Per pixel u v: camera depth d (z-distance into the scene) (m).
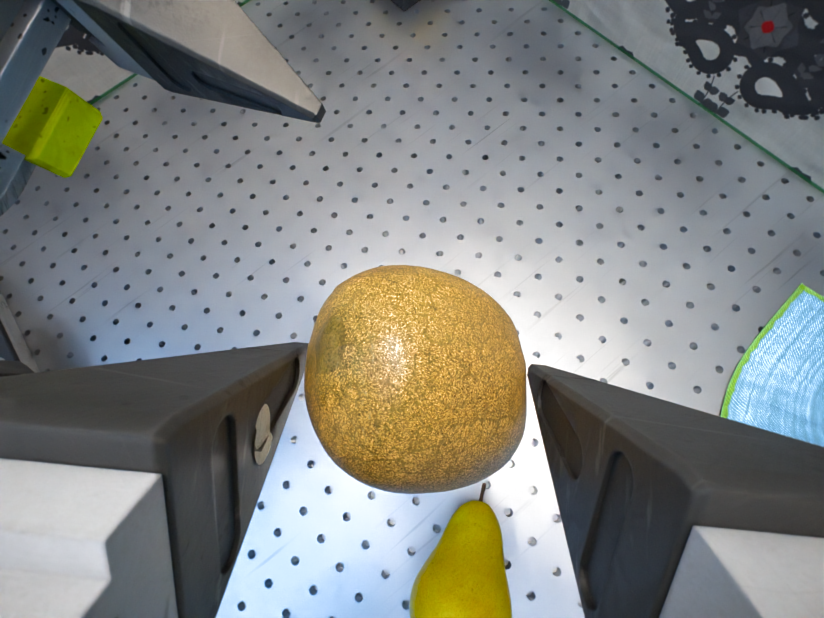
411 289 0.081
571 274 0.386
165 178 0.464
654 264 0.381
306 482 0.355
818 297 0.357
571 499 0.070
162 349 0.404
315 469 0.358
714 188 0.397
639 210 0.398
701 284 0.372
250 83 0.102
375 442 0.073
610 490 0.059
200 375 0.062
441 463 0.077
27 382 0.051
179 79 0.120
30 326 0.426
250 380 0.064
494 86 0.457
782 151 0.390
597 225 0.402
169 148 0.476
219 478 0.057
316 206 0.435
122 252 0.441
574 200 0.408
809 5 0.312
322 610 0.326
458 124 0.447
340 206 0.432
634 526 0.051
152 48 0.108
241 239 0.432
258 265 0.421
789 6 0.321
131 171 0.472
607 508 0.059
